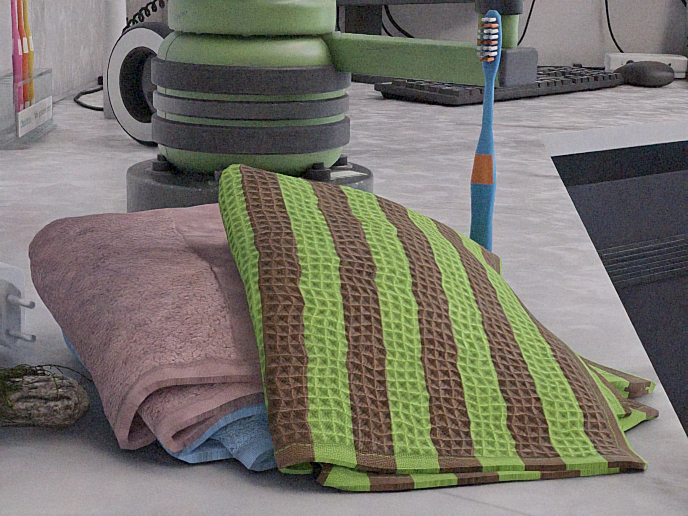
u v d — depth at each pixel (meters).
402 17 2.503
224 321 0.608
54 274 0.690
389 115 1.773
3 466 0.577
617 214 1.787
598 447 0.599
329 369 0.585
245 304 0.618
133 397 0.580
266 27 0.955
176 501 0.546
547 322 0.818
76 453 0.594
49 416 0.606
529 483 0.573
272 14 0.954
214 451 0.586
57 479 0.565
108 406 0.602
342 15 2.509
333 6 0.995
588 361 0.709
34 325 0.786
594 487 0.571
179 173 1.007
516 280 0.919
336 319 0.602
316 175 0.984
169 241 0.698
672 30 2.476
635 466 0.586
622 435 0.613
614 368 0.732
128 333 0.614
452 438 0.586
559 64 2.502
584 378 0.641
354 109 1.827
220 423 0.586
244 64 0.950
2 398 0.602
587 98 2.028
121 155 1.398
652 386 0.692
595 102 1.978
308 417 0.568
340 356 0.591
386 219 0.679
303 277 0.612
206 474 0.574
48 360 0.722
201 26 0.962
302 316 0.597
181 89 0.966
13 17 1.485
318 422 0.567
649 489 0.570
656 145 1.818
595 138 1.700
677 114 1.859
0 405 0.602
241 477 0.572
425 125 1.685
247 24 0.953
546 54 2.500
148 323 0.611
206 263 0.654
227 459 0.591
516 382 0.618
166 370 0.583
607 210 1.772
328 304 0.605
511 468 0.575
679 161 1.907
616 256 1.796
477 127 1.678
